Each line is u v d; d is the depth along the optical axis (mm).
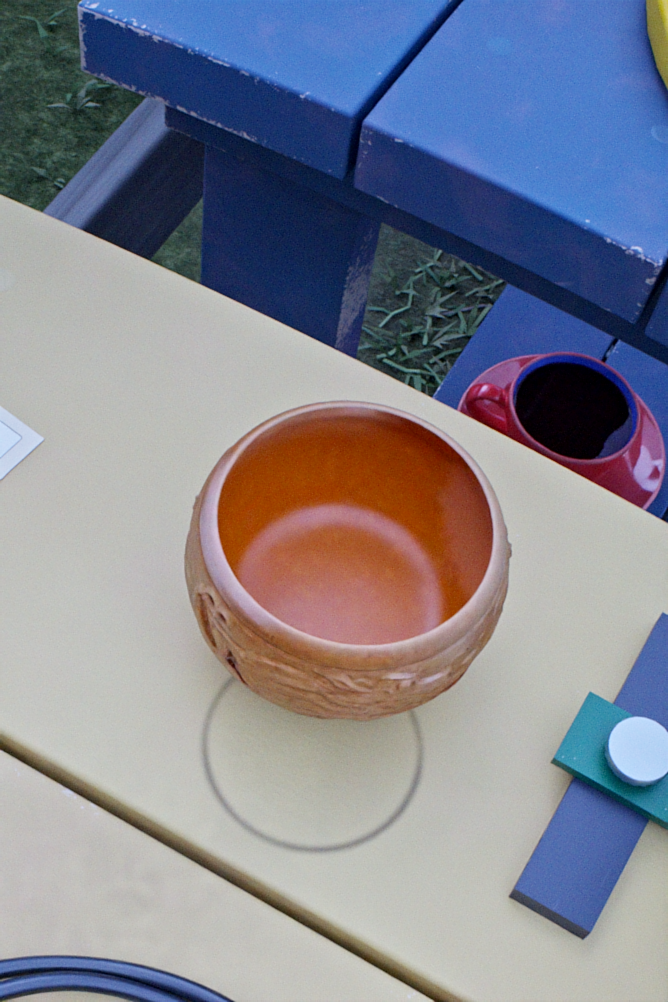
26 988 384
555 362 1071
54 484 443
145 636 428
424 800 414
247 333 461
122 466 445
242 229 745
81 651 426
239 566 424
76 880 405
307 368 457
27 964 389
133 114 899
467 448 449
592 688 425
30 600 431
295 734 419
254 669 382
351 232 704
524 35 535
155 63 545
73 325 461
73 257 470
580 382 1067
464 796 415
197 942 401
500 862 409
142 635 428
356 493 427
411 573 426
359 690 376
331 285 748
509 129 518
